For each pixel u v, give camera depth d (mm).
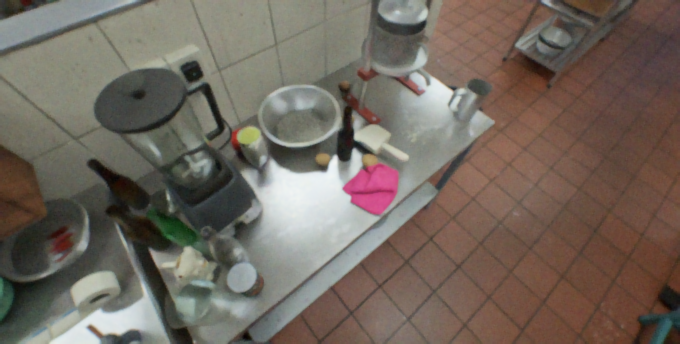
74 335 627
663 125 2092
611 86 2309
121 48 647
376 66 909
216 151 756
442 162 965
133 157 861
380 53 901
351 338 1362
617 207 1735
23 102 594
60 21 558
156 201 830
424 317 1411
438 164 961
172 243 811
